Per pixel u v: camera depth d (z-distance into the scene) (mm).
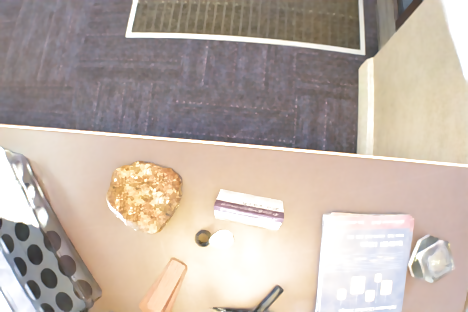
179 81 1533
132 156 592
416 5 1086
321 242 569
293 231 572
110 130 1517
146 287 567
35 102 1543
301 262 566
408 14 1164
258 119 1507
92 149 595
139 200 536
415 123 952
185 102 1522
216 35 1548
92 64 1555
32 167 594
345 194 577
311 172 582
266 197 579
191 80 1532
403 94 1052
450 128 744
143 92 1532
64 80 1550
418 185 575
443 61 781
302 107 1508
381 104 1261
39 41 1580
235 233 574
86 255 574
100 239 577
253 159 586
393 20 1321
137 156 591
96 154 593
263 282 564
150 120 1517
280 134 1498
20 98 1549
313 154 585
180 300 563
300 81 1521
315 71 1525
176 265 564
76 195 586
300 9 1555
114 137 596
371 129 1343
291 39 1539
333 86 1516
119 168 555
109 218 581
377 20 1546
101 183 588
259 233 573
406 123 1019
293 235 571
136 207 528
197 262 570
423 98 903
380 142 1249
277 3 1560
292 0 1561
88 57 1559
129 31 1562
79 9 1592
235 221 569
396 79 1115
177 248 573
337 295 530
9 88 1557
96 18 1582
